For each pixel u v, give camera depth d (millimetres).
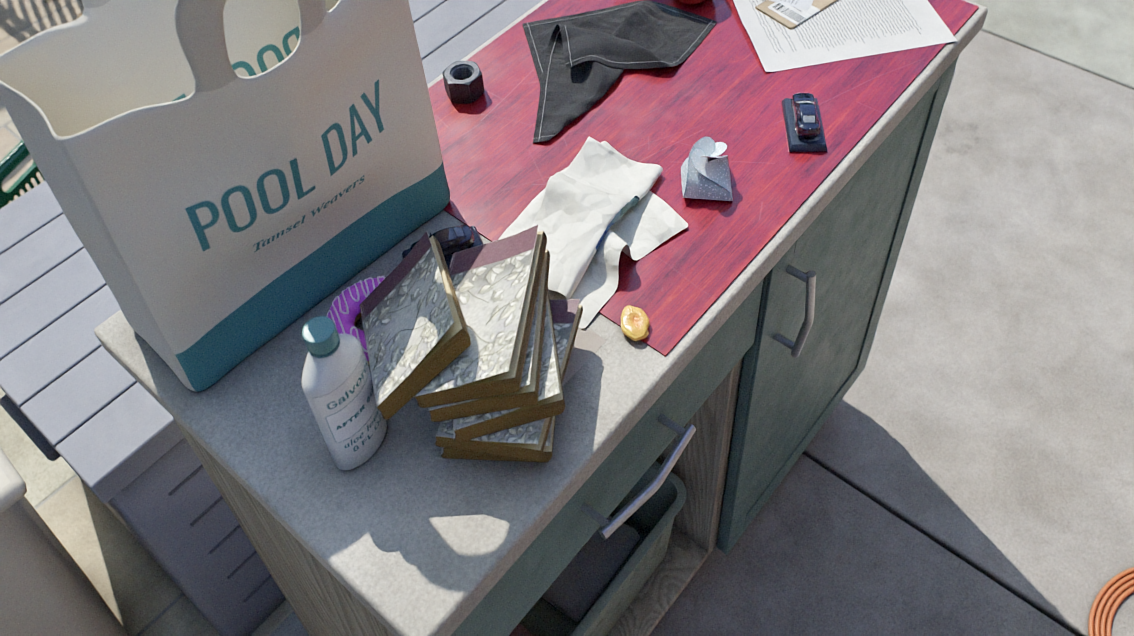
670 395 1072
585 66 1273
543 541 966
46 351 1416
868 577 1769
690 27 1330
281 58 1001
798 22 1322
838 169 1141
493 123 1220
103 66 880
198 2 711
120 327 1036
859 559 1792
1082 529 1809
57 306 1472
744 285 1039
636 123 1208
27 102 772
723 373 1194
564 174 1110
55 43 846
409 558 850
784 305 1271
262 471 914
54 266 1528
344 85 897
